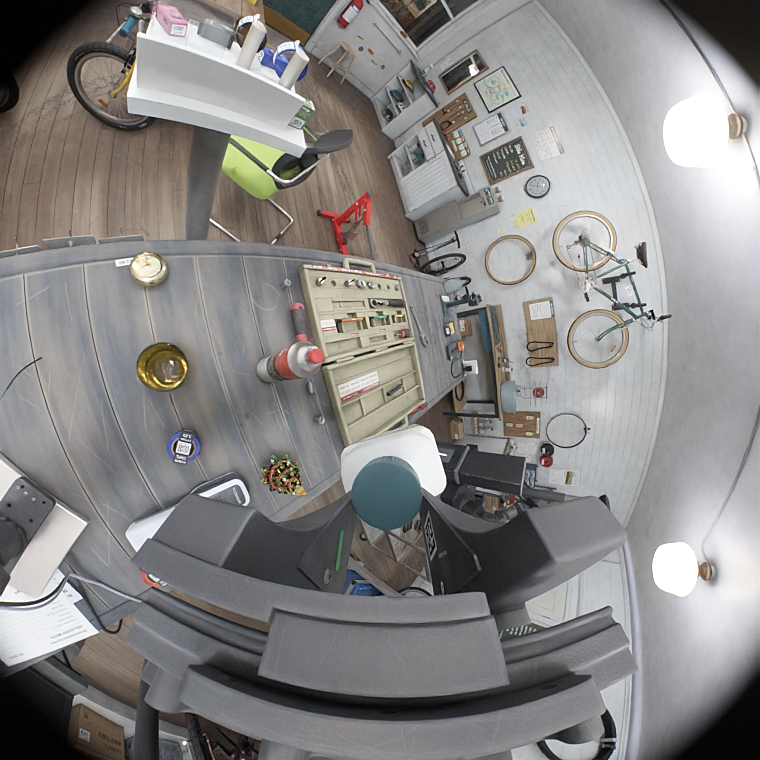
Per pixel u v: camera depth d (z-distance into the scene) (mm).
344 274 563
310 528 56
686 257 770
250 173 678
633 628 822
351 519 105
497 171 1860
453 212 2221
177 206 744
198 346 323
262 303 419
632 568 1324
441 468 144
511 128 1506
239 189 994
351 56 1322
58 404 146
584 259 1500
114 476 201
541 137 1367
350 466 146
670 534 909
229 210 971
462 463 1051
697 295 755
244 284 386
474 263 2543
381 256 2091
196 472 307
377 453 144
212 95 121
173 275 280
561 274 1886
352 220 1778
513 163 1701
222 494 297
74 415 165
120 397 222
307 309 495
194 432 299
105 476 190
